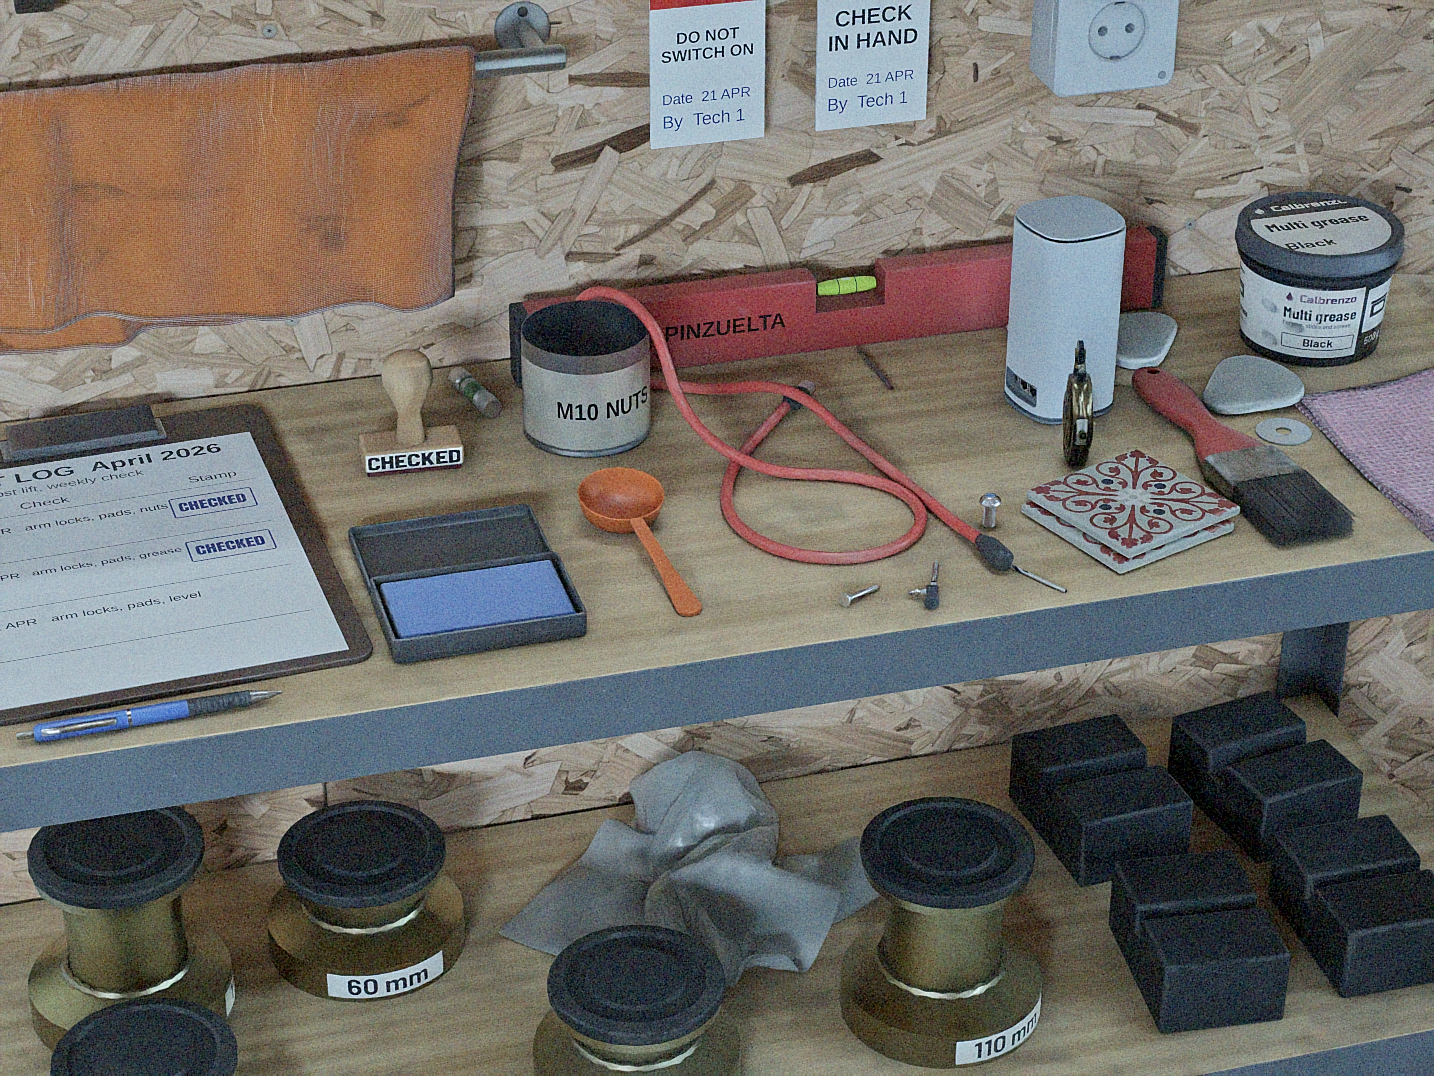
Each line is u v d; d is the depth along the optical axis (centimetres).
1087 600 174.2
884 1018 195.4
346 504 183.5
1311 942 205.0
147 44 184.0
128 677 165.9
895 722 224.9
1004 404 195.1
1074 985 202.8
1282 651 231.3
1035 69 200.6
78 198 180.7
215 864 214.1
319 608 172.2
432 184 185.4
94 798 161.8
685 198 199.2
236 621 171.0
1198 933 198.8
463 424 192.5
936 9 197.7
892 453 189.4
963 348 202.1
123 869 191.8
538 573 173.8
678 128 194.0
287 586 174.3
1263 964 196.8
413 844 203.2
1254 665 232.0
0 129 176.8
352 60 182.0
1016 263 190.4
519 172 195.0
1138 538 177.2
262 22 185.3
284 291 186.2
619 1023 186.7
